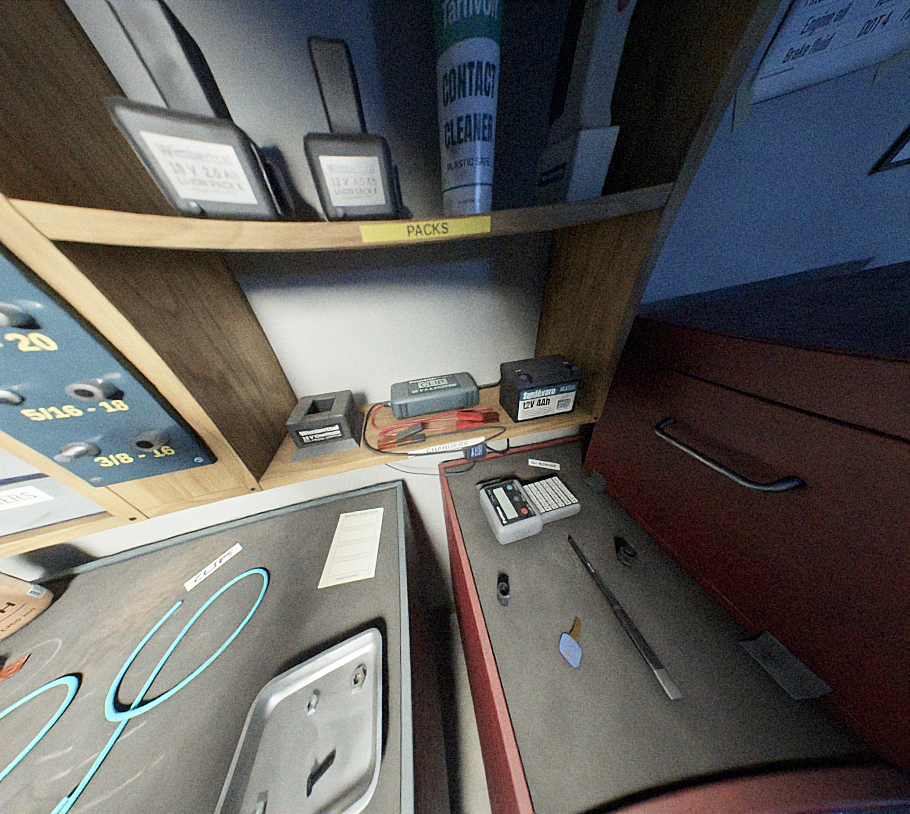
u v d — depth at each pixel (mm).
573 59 281
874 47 451
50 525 342
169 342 273
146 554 571
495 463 646
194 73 232
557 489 526
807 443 291
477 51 268
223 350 339
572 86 284
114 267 247
